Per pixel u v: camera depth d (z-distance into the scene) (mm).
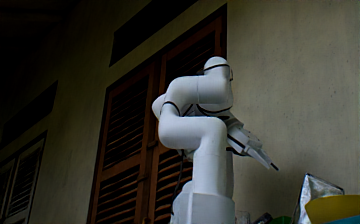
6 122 4997
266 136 1970
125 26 3477
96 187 2970
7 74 5669
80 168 3232
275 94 2015
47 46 4806
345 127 1683
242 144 1618
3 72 5676
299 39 2018
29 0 4347
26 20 4668
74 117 3623
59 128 3782
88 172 3118
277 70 2057
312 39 1959
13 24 4681
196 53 3023
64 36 4494
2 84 5688
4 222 4019
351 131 1658
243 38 2324
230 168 1772
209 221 1183
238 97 2197
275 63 2083
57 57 4438
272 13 2218
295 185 1765
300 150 1805
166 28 2975
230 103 1669
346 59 1785
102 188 2919
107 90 3337
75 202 3113
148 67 2991
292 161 1816
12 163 4394
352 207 1144
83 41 4048
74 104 3713
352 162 1612
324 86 1823
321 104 1803
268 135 1963
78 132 3467
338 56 1820
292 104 1919
